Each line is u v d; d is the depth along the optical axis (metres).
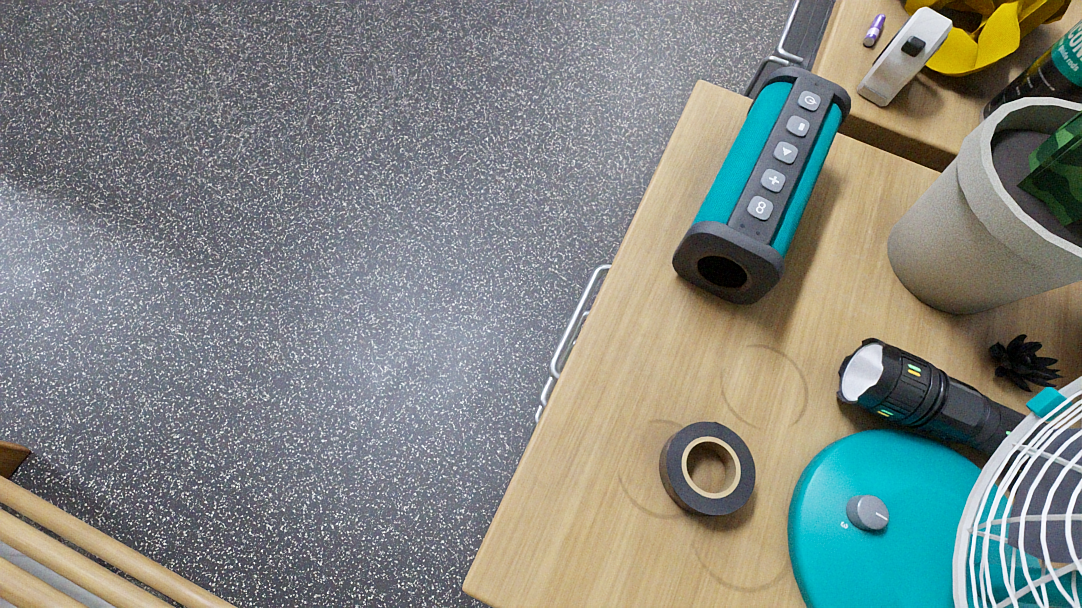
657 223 0.469
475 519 1.204
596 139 1.641
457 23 1.790
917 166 0.513
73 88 1.585
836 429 0.408
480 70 1.717
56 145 1.506
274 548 1.155
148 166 1.500
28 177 1.461
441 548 1.176
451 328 1.374
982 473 0.311
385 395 1.297
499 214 1.515
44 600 0.690
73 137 1.520
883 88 0.527
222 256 1.409
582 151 1.620
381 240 1.458
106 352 1.293
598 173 1.592
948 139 0.529
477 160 1.581
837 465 0.381
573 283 1.447
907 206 0.494
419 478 1.229
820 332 0.439
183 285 1.371
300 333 1.343
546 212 1.528
